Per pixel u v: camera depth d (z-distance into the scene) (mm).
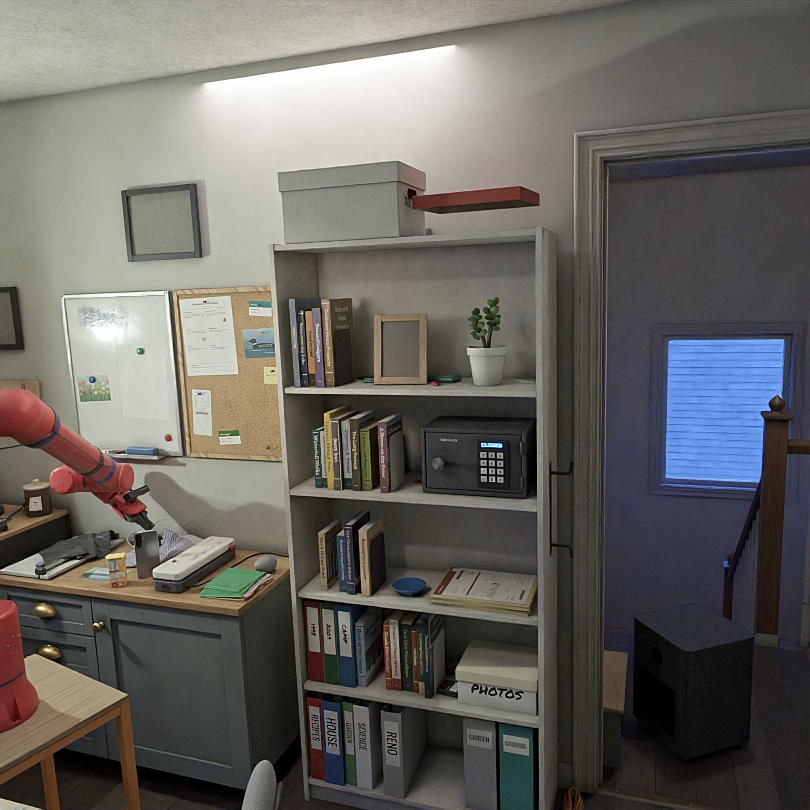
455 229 2228
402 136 2235
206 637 2254
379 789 2320
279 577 2408
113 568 2360
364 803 2342
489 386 2042
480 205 2105
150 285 2636
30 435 1993
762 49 1881
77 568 2552
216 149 2455
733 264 5305
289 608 2496
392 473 2159
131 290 2668
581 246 2100
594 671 2308
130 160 2576
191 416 2658
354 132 2284
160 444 2726
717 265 5341
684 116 1967
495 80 2115
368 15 1986
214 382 2600
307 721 2369
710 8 1904
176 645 2300
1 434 1959
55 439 2097
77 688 1940
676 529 5758
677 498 5716
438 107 2183
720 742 2518
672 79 1962
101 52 2203
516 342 2200
